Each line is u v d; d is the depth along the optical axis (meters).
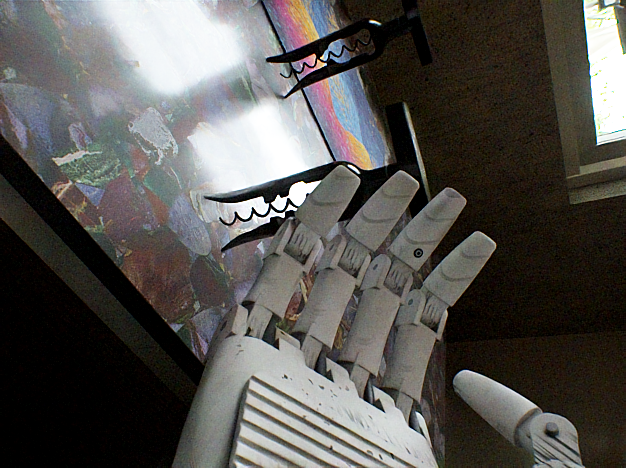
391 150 0.888
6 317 0.934
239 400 0.097
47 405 0.973
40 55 0.234
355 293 0.565
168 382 0.351
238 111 0.400
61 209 0.232
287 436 0.091
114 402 1.119
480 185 1.234
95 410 1.069
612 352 1.410
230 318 0.130
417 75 1.081
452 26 0.991
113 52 0.280
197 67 0.357
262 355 0.113
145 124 0.293
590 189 1.213
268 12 0.491
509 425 0.130
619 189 1.165
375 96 0.858
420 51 0.419
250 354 0.112
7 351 0.923
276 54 0.495
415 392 0.149
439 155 1.206
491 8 0.950
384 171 0.264
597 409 1.302
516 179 1.194
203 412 0.097
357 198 0.274
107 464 1.070
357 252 0.156
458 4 0.960
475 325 1.611
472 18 0.971
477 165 1.197
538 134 1.100
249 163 0.399
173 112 0.320
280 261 0.141
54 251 0.276
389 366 0.157
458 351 1.663
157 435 1.215
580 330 1.495
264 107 0.445
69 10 0.256
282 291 0.138
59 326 1.031
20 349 0.946
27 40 0.229
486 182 1.223
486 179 1.217
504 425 0.131
